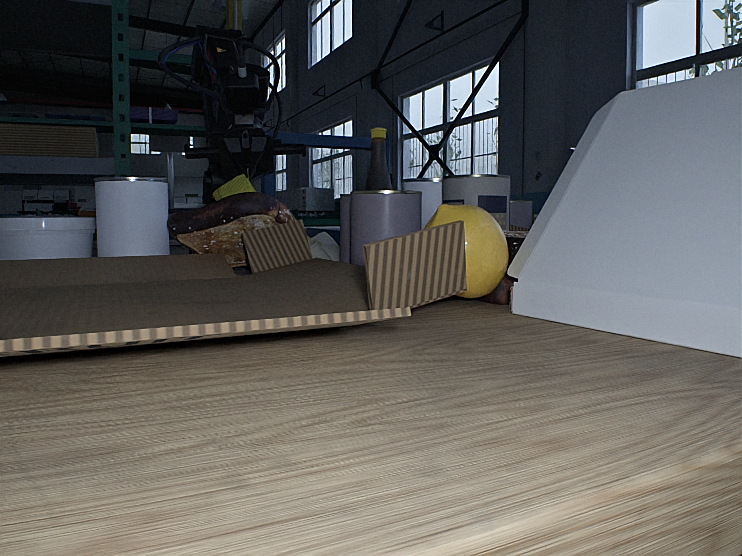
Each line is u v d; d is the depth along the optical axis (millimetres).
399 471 140
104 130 2941
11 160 1259
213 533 112
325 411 185
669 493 139
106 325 311
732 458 151
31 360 248
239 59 737
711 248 276
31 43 1597
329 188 14879
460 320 349
